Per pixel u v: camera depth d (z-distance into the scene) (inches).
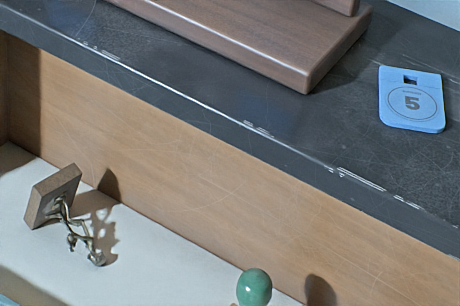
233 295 33.10
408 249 29.84
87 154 35.53
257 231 32.81
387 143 23.89
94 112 34.36
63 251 33.72
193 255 34.22
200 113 24.45
